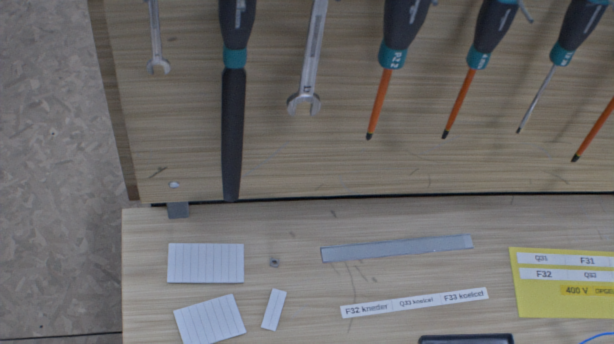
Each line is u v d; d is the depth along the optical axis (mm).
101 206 1756
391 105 645
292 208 848
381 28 542
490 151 746
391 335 807
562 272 882
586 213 929
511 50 587
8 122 1800
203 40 525
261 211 838
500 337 826
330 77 594
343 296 815
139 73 549
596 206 937
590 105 682
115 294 1674
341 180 764
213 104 605
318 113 641
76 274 1674
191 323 761
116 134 748
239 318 774
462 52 583
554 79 634
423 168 763
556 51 543
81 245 1705
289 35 536
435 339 810
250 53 549
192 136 645
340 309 808
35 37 1927
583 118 704
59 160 1784
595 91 659
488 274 862
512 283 864
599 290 882
